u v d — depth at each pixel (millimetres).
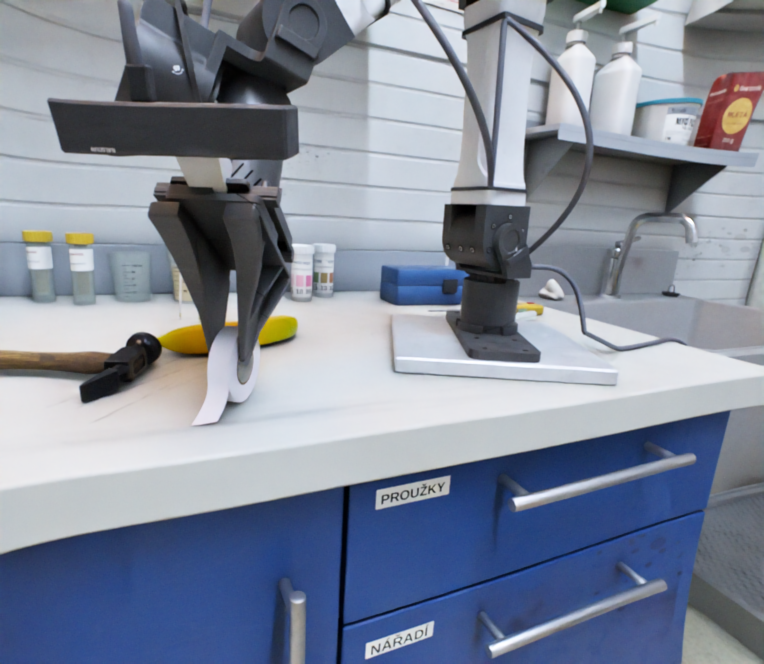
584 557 528
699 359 575
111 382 371
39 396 360
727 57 1236
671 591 624
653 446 511
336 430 334
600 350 591
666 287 1332
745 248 1477
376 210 950
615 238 1237
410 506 404
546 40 1012
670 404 471
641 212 1254
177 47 316
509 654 516
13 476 257
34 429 309
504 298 520
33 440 295
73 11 691
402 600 428
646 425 463
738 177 1378
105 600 316
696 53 1193
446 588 448
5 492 249
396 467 350
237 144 244
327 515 372
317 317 686
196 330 470
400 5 870
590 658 583
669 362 554
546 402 409
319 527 372
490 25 447
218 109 238
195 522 329
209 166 285
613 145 964
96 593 313
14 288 711
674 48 1160
